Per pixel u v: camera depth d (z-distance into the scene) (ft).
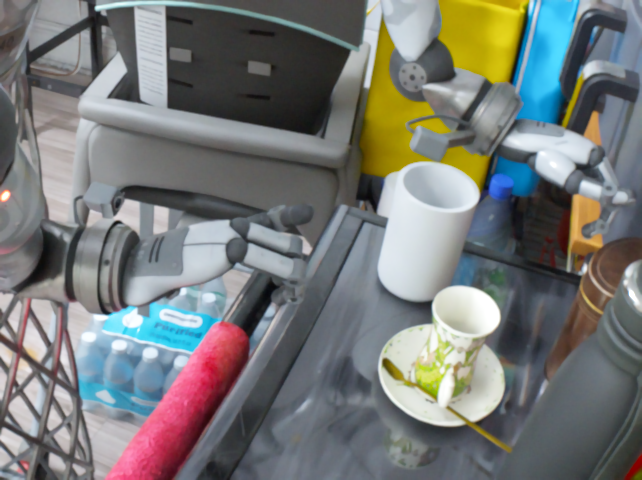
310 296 2.186
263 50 3.604
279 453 1.742
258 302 2.478
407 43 1.958
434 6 1.933
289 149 3.612
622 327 1.015
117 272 1.698
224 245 1.617
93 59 9.426
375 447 1.729
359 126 4.046
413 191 2.179
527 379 1.850
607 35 2.915
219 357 2.253
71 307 6.456
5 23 2.024
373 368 1.948
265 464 1.718
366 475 1.662
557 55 3.282
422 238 2.016
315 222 3.847
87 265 1.702
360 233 2.430
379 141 3.805
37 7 2.163
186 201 4.278
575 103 2.149
